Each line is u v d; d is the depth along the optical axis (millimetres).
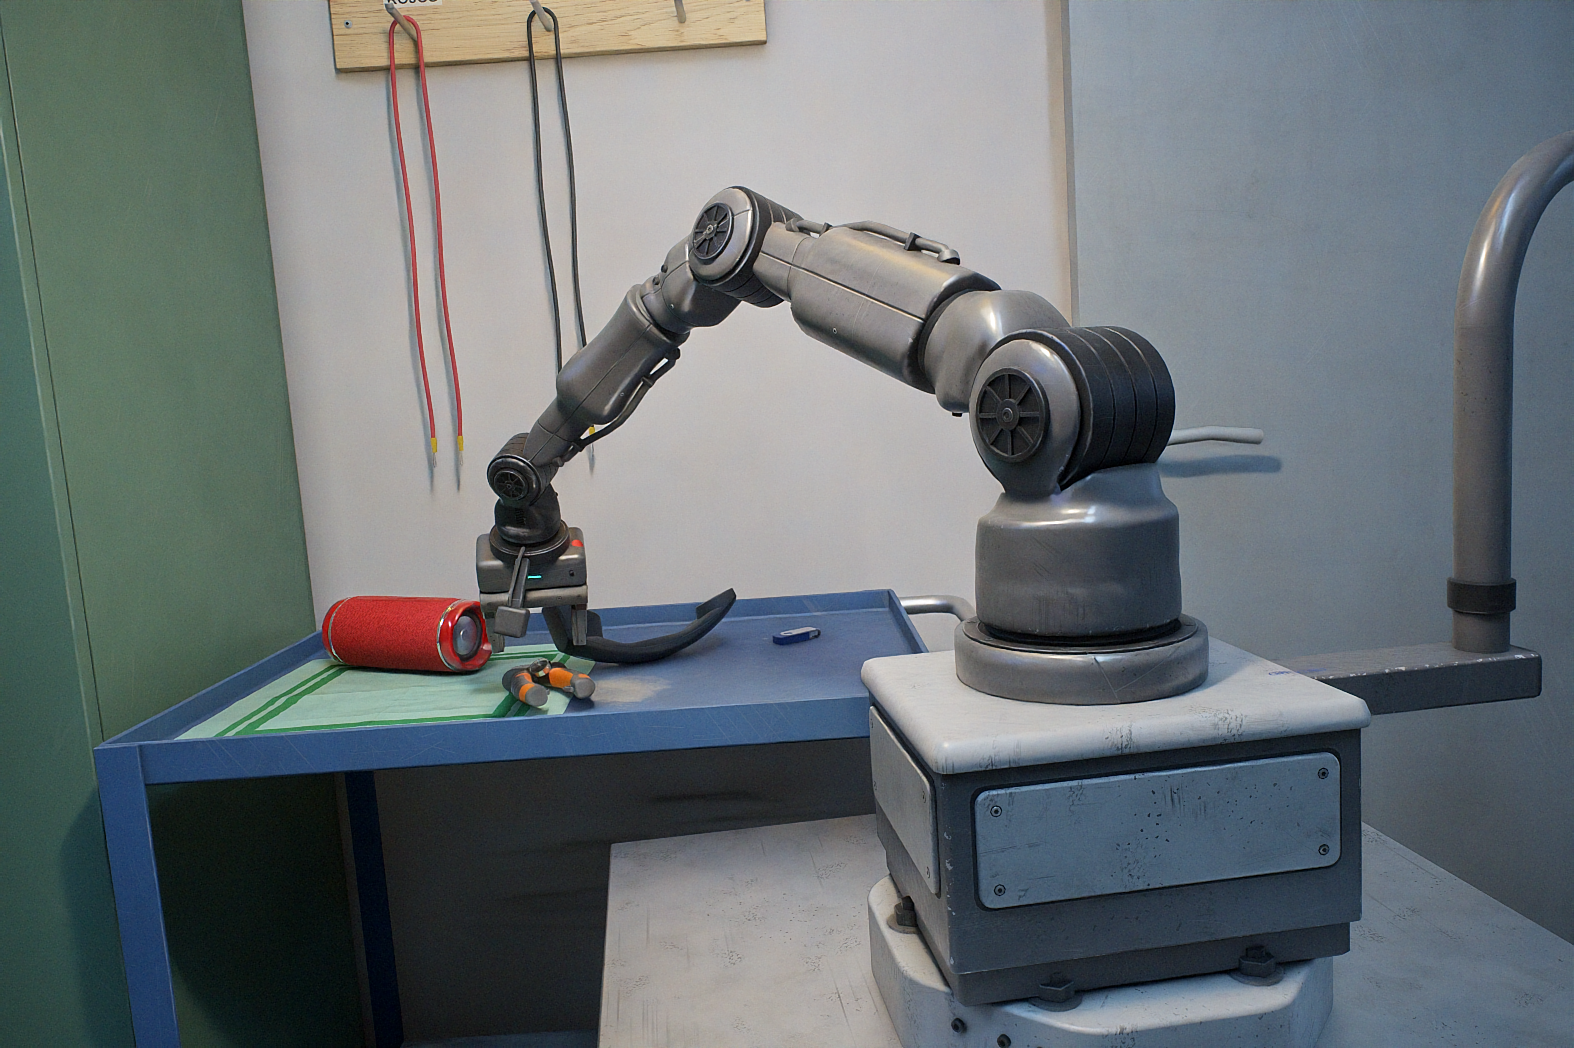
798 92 1349
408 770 1446
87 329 988
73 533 952
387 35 1320
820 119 1353
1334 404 1241
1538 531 1251
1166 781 497
